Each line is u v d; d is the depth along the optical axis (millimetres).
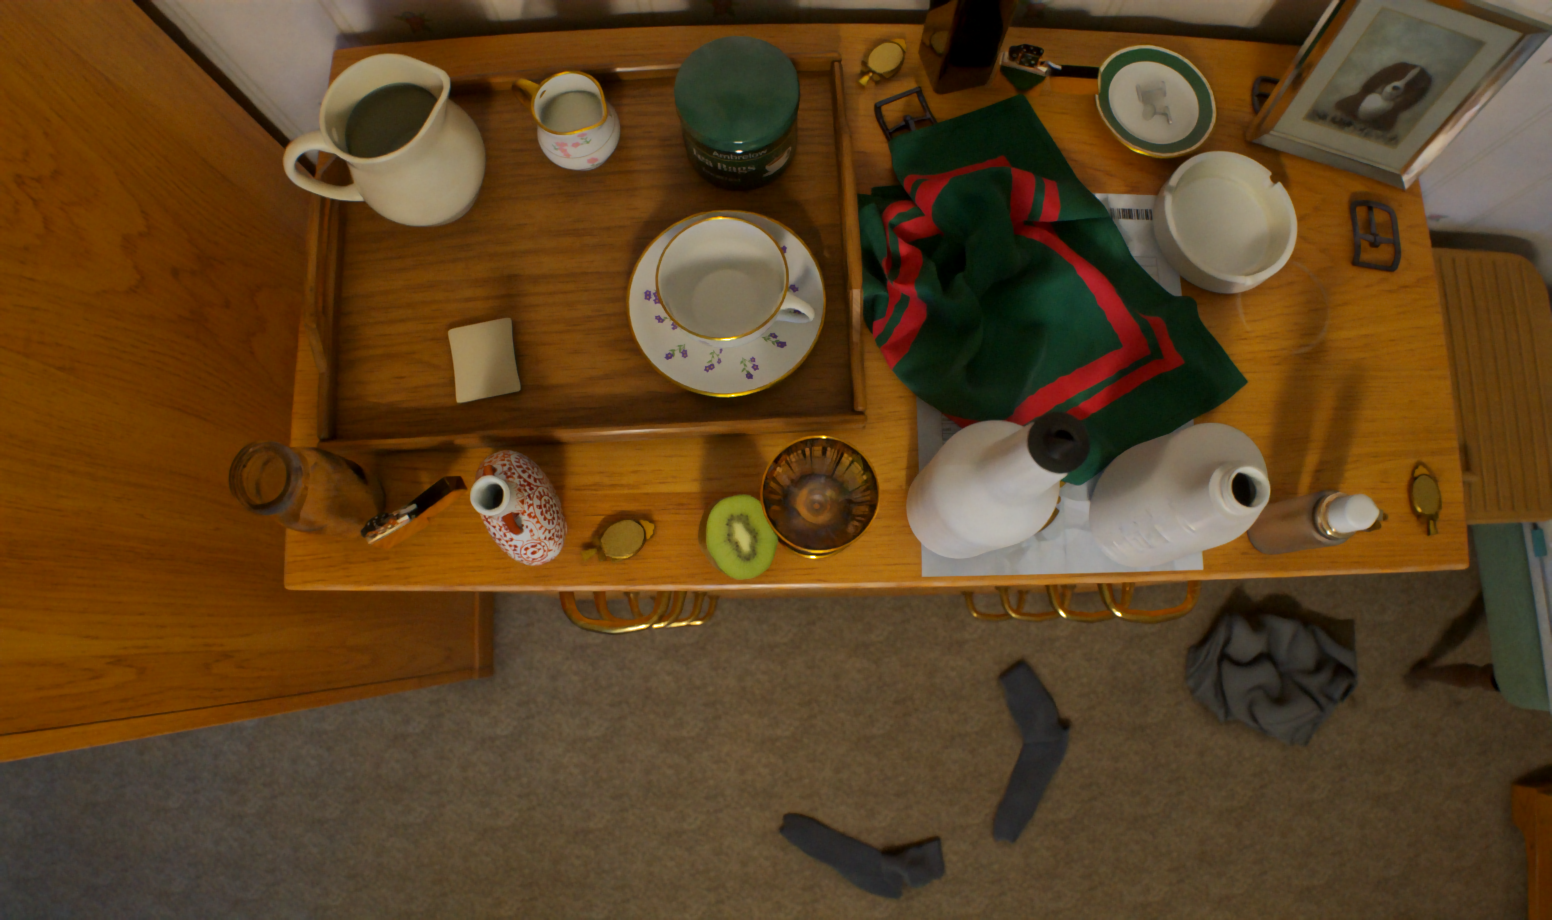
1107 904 1593
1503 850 1601
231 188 826
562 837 1607
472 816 1610
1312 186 739
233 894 1584
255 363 883
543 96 673
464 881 1594
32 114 562
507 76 721
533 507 623
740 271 701
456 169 651
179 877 1587
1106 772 1625
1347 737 1633
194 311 775
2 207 542
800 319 675
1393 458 708
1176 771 1625
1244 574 696
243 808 1607
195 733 1624
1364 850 1604
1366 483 705
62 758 1614
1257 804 1617
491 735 1630
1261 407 713
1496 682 1445
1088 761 1628
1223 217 724
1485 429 1123
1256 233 723
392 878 1593
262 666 885
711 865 1602
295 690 950
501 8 753
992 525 536
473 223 724
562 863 1601
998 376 694
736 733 1633
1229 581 1671
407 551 695
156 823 1600
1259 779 1623
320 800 1611
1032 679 1634
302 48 785
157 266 718
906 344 713
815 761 1628
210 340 802
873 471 602
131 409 689
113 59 642
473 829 1607
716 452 706
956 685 1646
